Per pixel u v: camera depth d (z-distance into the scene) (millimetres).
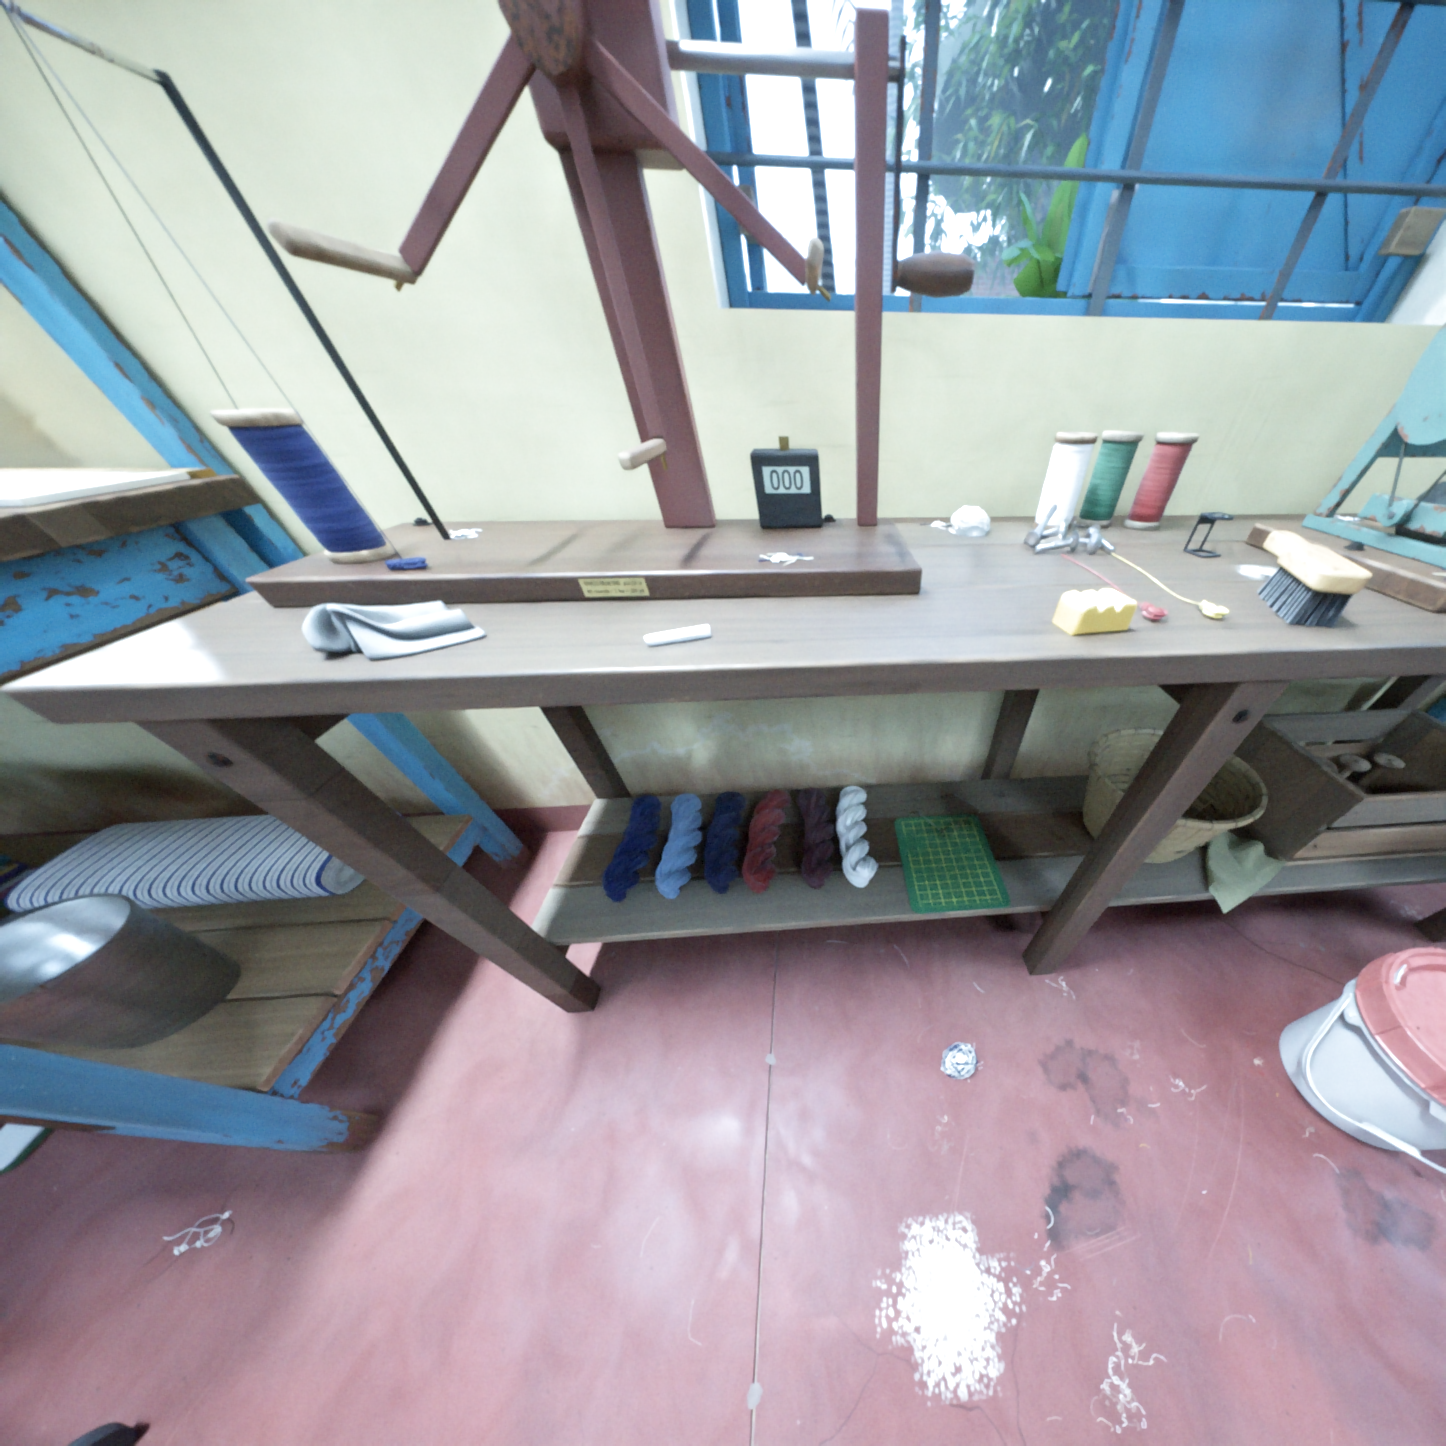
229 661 356
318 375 591
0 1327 610
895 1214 701
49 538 466
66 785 1028
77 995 577
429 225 363
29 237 487
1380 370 680
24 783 1014
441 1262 659
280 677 338
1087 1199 716
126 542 550
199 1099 571
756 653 375
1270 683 438
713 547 508
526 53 305
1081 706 1109
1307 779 880
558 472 686
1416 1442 554
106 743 958
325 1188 717
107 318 542
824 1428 558
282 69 439
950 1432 556
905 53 351
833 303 699
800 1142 766
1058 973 989
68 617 504
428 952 1012
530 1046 872
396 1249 668
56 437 613
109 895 648
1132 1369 593
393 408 620
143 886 785
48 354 558
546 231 522
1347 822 837
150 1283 641
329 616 354
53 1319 616
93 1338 604
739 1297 636
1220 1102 814
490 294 553
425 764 921
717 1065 851
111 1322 614
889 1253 670
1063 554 601
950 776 1254
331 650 355
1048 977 982
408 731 888
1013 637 403
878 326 455
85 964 573
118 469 595
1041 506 676
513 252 531
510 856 1151
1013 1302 635
